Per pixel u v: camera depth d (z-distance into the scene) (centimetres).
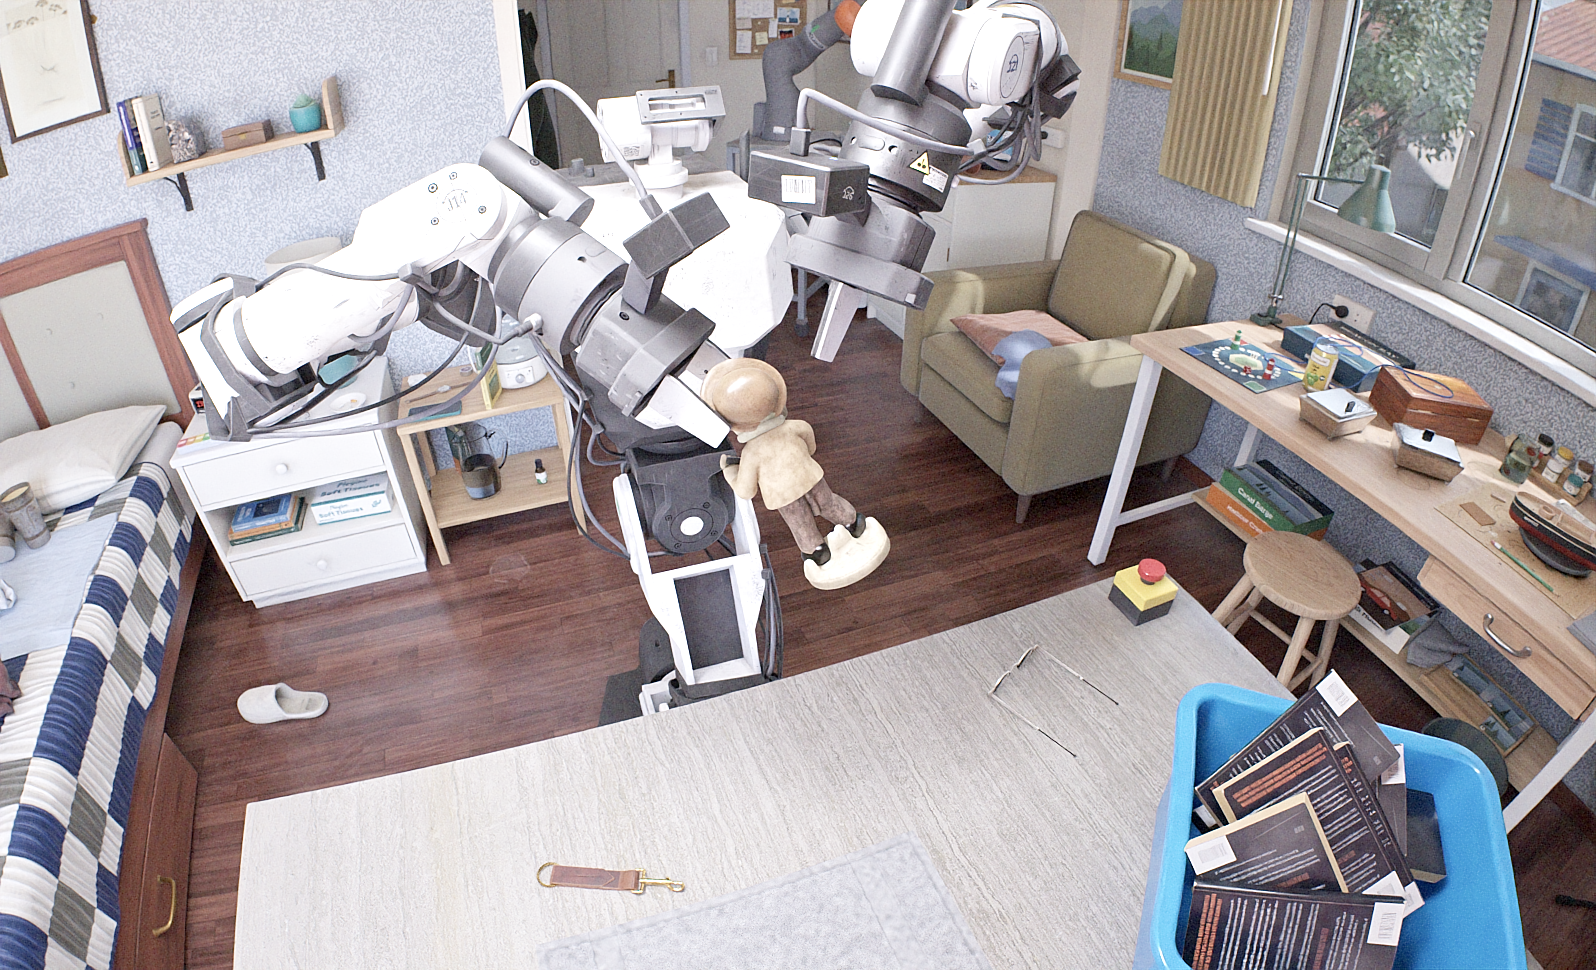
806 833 80.8
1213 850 56.2
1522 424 143.8
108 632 129.0
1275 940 50.8
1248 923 52.2
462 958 67.3
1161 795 82.5
